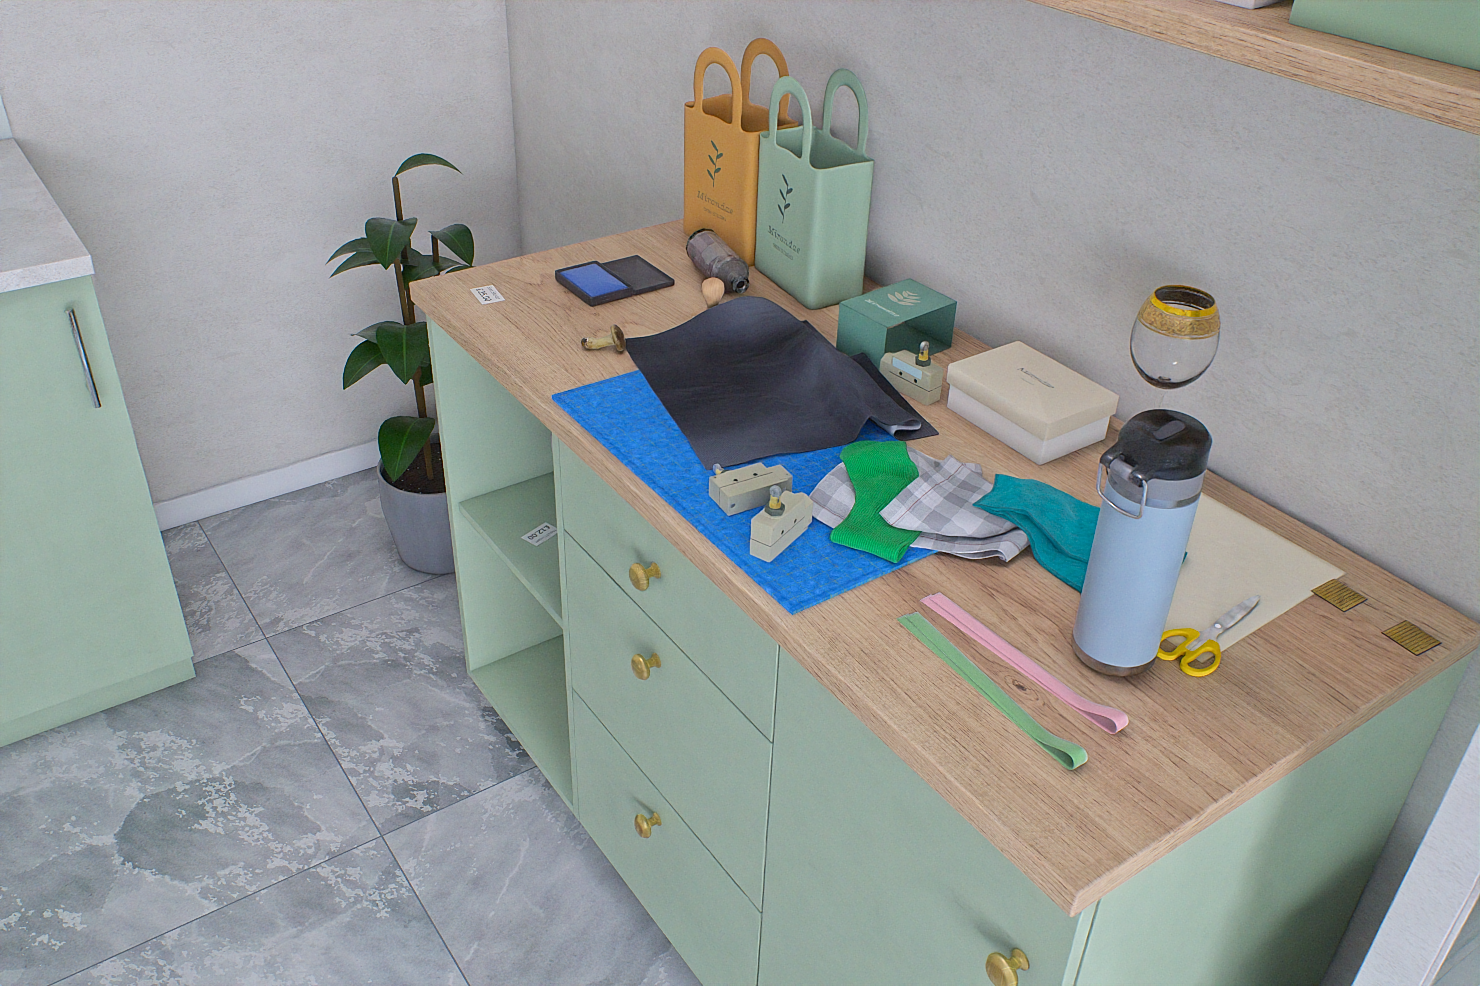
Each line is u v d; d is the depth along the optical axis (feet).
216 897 6.682
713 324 5.776
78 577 7.059
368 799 7.263
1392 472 4.421
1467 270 4.004
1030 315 5.631
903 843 4.071
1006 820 3.502
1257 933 4.442
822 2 6.156
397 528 8.759
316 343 9.348
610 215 8.587
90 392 6.473
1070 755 3.634
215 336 8.887
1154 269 5.001
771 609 4.227
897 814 4.048
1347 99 4.159
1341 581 4.438
